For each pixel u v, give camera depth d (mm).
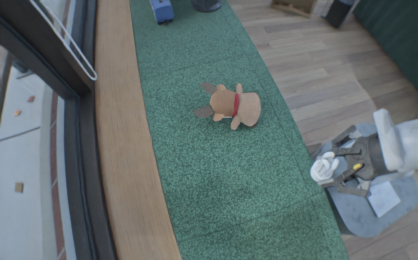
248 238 495
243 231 502
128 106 639
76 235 473
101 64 709
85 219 488
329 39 1538
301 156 574
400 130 257
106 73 692
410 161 244
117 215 516
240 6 1675
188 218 516
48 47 437
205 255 480
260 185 546
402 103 1308
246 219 513
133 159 575
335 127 1234
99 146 590
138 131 607
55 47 445
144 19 799
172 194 539
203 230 504
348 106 1293
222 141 594
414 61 1277
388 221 736
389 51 1431
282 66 1412
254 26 1570
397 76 1407
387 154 236
